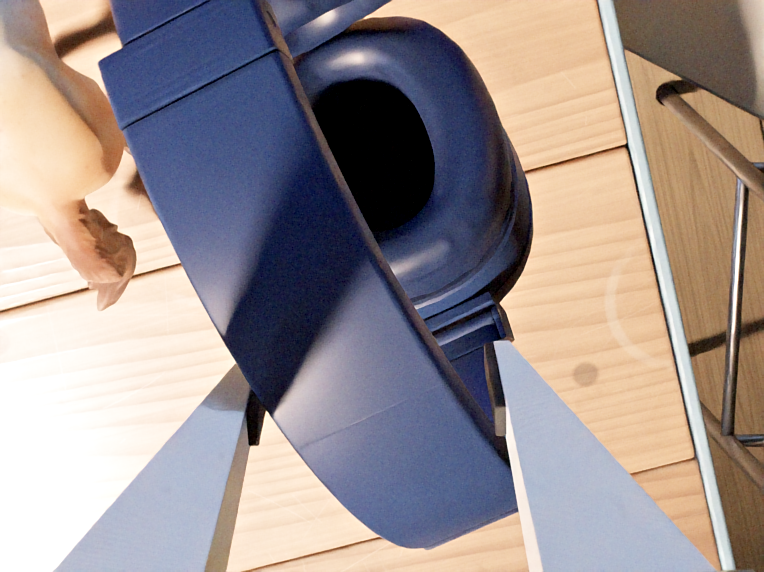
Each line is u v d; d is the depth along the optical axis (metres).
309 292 0.250
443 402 0.261
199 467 0.237
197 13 0.252
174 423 0.606
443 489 0.280
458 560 0.631
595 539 0.206
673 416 0.611
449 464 0.273
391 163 0.402
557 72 0.563
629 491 0.221
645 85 1.629
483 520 0.307
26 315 0.589
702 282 1.707
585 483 0.224
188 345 0.595
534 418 0.250
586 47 0.560
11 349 0.594
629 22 0.666
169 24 0.254
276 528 0.623
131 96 0.253
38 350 0.594
